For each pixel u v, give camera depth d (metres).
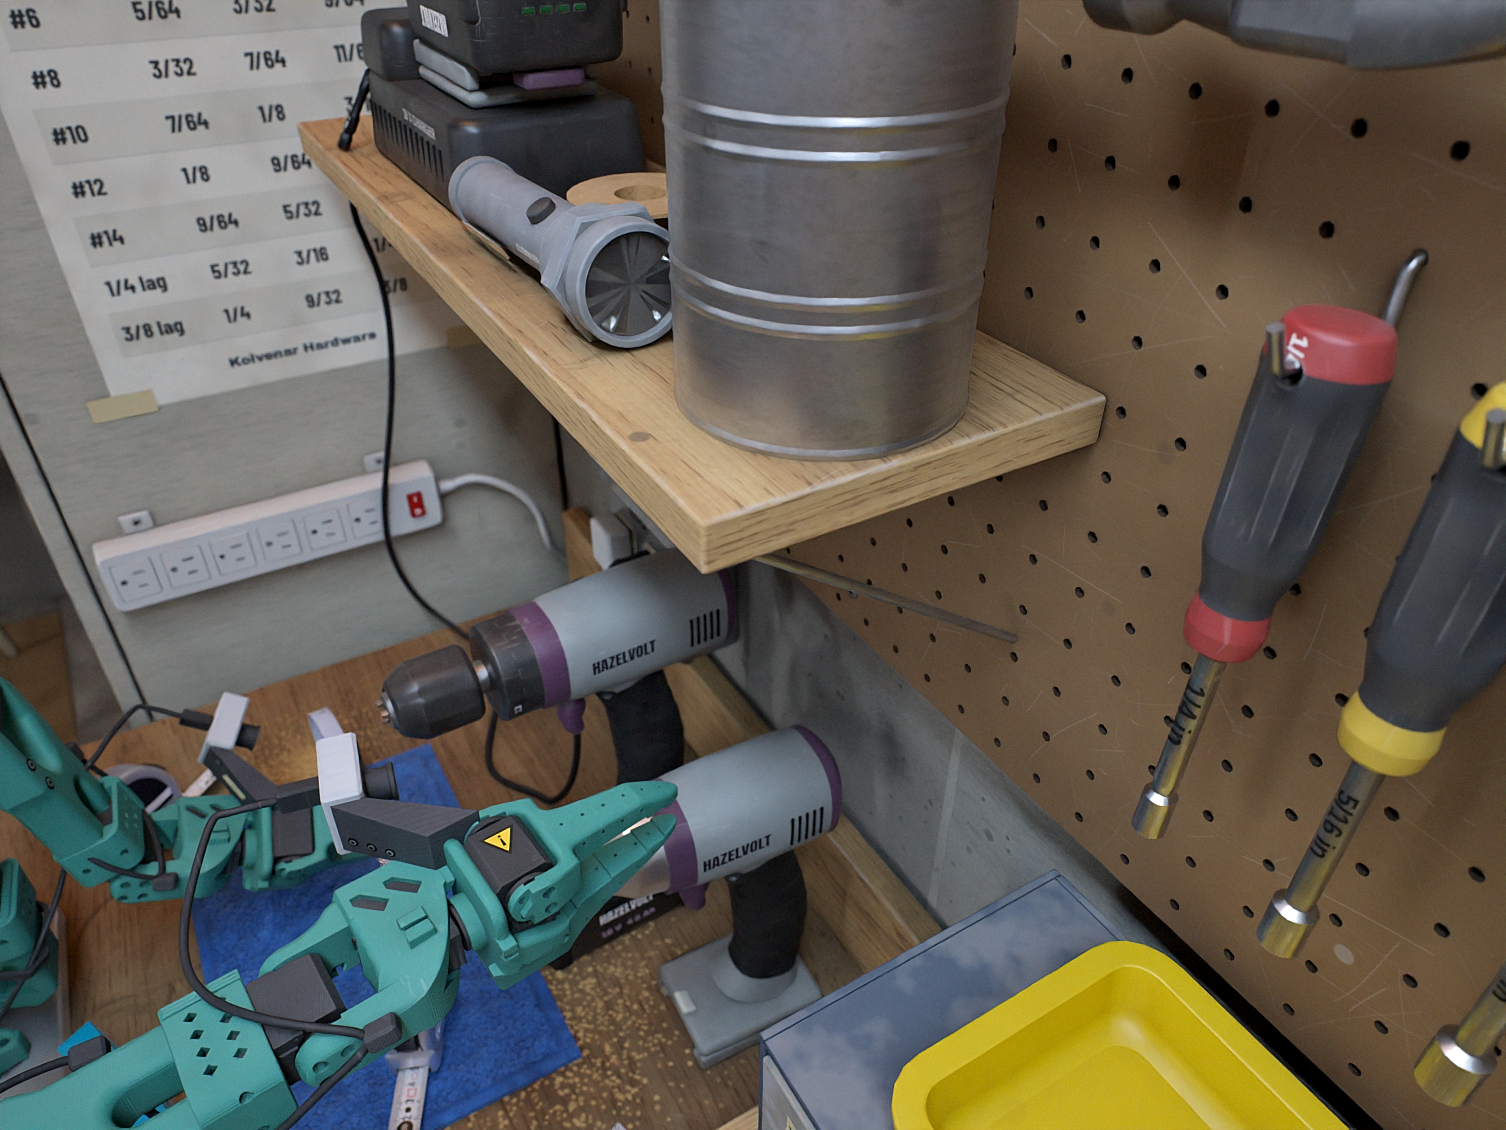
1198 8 0.242
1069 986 0.377
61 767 0.576
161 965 0.695
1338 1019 0.352
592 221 0.370
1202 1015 0.368
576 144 0.511
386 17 0.554
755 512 0.301
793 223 0.280
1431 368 0.265
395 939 0.401
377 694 0.911
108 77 0.683
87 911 0.729
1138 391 0.348
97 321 0.750
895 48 0.255
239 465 0.854
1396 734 0.260
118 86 0.688
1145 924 0.465
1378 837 0.318
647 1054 0.646
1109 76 0.322
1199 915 0.396
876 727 0.627
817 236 0.281
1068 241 0.355
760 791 0.547
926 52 0.258
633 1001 0.675
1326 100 0.268
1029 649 0.438
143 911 0.729
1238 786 0.361
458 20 0.466
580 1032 0.657
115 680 0.894
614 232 0.360
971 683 0.482
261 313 0.803
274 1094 0.363
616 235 0.361
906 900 0.633
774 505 0.303
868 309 0.293
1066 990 0.376
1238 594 0.288
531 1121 0.613
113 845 0.585
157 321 0.770
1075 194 0.346
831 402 0.309
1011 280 0.384
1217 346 0.317
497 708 0.584
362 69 0.755
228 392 0.821
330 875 0.749
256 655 0.948
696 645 0.622
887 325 0.297
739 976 0.647
